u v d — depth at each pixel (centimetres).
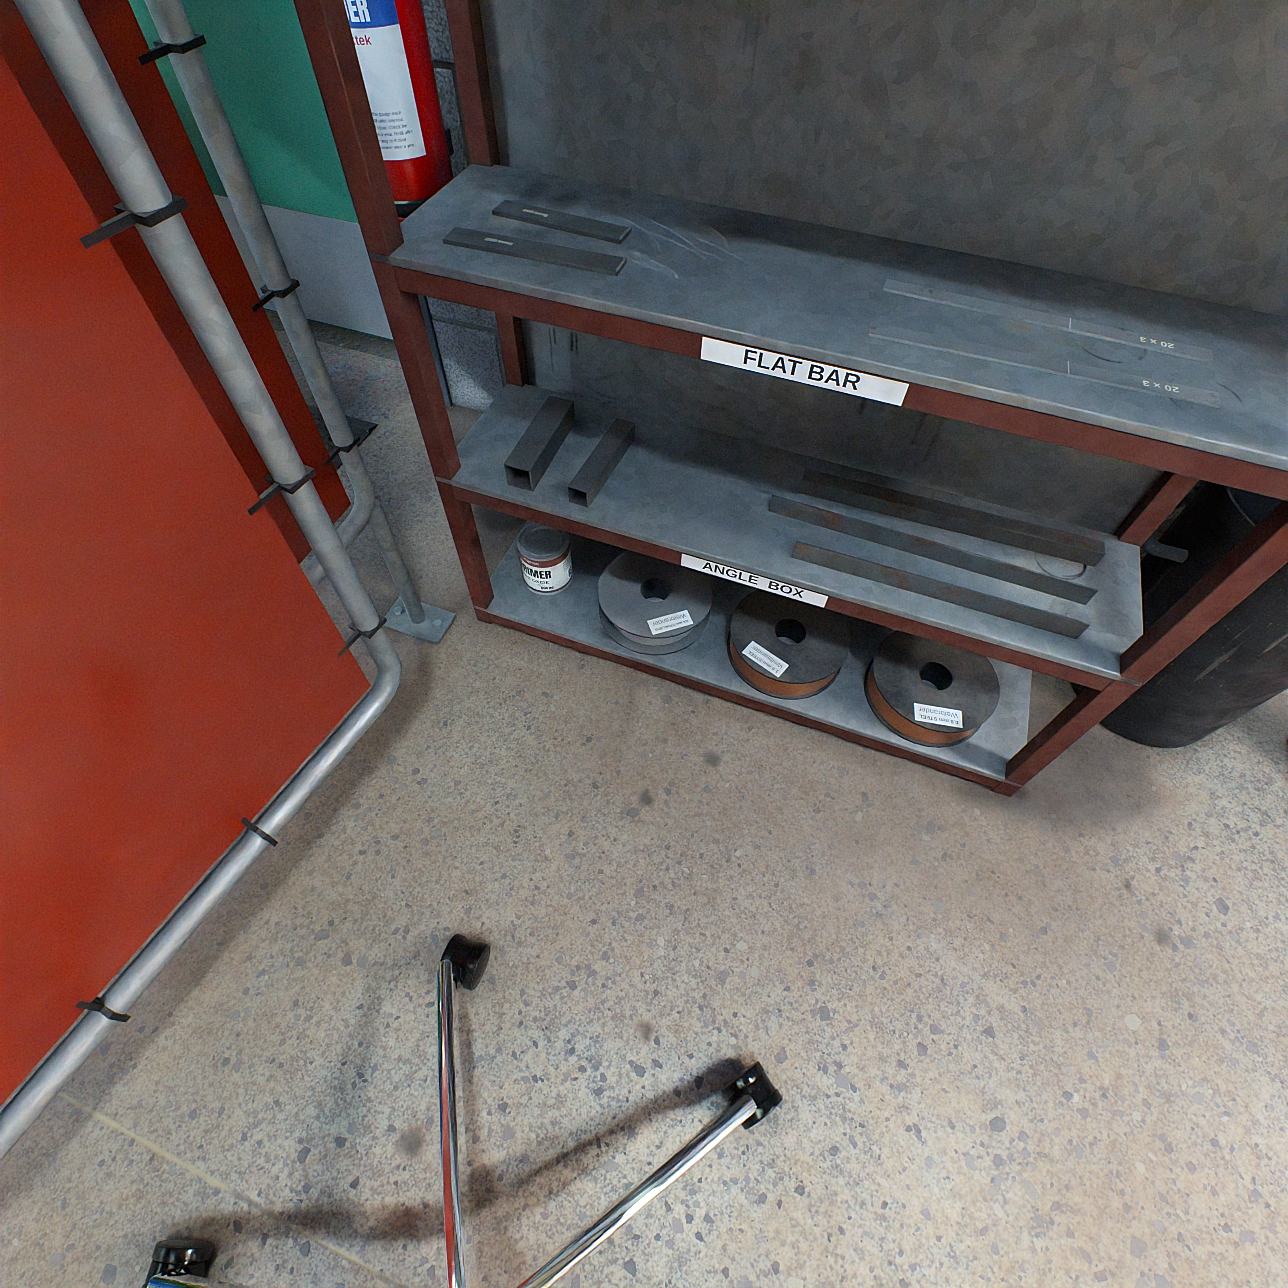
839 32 65.9
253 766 71.1
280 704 70.9
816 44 67.3
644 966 97.3
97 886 59.6
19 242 37.2
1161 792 112.4
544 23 74.1
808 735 117.7
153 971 68.6
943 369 63.4
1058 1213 82.1
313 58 60.6
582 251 73.7
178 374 47.9
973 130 68.0
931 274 72.8
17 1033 58.2
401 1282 78.2
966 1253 80.0
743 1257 79.7
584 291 70.2
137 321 44.2
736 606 126.7
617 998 95.0
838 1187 83.5
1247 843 107.7
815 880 104.1
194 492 52.7
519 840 107.2
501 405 109.9
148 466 48.7
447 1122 72.5
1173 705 106.9
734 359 69.0
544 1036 92.3
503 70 79.1
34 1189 82.3
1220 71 58.6
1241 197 64.4
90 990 63.6
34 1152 84.3
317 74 61.6
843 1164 84.7
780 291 70.5
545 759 114.8
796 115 72.4
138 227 42.3
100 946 62.6
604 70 75.5
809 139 73.7
